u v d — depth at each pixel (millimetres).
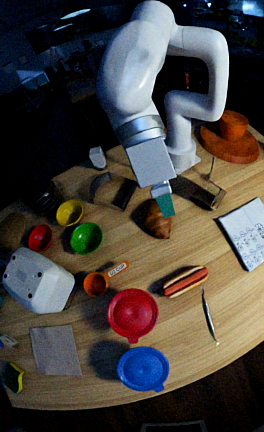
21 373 397
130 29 119
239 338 330
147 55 136
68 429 806
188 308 406
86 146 2159
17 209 720
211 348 342
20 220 670
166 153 210
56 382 382
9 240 642
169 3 1946
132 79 151
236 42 1890
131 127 214
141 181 233
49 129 2731
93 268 518
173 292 414
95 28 2489
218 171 552
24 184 2172
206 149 600
